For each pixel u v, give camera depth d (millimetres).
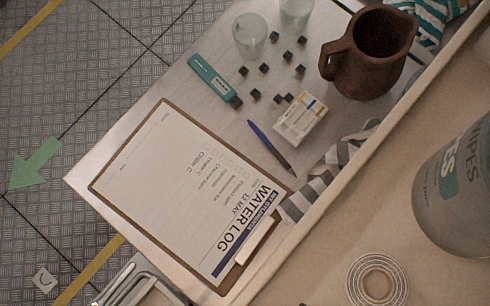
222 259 860
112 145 927
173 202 889
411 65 954
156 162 909
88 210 1807
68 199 1820
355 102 929
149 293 854
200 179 899
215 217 879
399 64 799
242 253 853
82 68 1960
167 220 880
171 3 2028
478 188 314
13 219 1806
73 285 1736
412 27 783
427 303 430
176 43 1978
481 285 432
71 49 1984
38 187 1835
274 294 435
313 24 983
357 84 846
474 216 336
